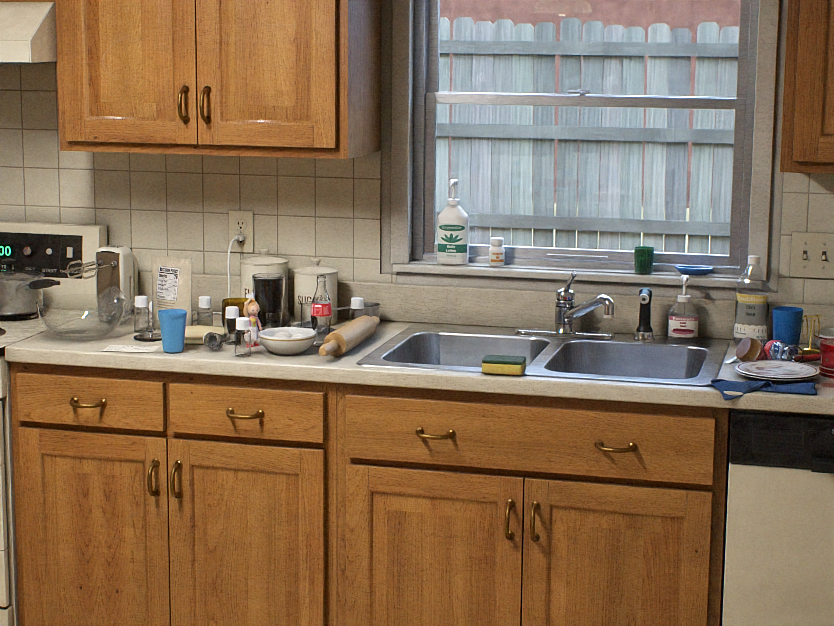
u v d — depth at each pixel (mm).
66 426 4088
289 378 3890
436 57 4408
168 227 4582
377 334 4264
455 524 3852
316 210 4464
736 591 3706
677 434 3681
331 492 3938
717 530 3716
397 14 4313
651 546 3741
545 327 4344
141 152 4244
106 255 4443
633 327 4285
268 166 4478
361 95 4193
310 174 4451
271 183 4484
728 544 3693
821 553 3643
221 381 3962
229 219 4525
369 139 4284
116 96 4215
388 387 3858
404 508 3879
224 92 4147
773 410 3615
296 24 4063
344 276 4476
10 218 4700
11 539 4164
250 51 4104
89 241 4566
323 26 4045
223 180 4517
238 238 4495
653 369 4148
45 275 4607
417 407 3826
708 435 3664
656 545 3738
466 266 4392
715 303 4221
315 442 3927
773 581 3681
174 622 4081
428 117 4414
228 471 3983
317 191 4454
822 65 3765
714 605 3747
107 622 4133
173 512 4031
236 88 4130
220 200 4529
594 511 3769
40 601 4167
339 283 4468
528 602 3837
